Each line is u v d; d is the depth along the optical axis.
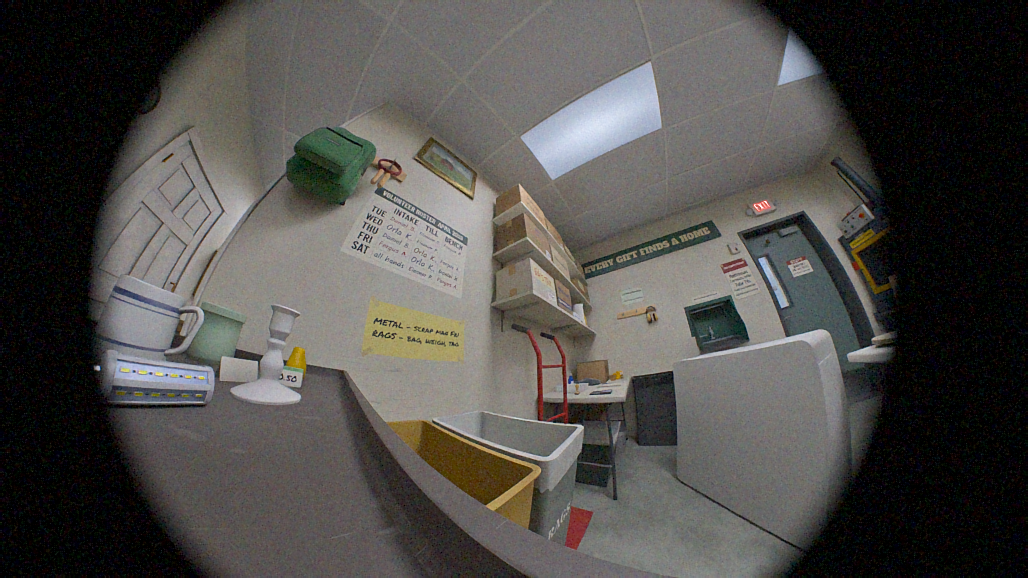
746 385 0.335
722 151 0.665
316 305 0.416
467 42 0.467
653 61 0.366
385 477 0.062
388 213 0.686
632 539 0.296
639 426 1.198
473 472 0.339
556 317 1.284
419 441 0.505
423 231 0.822
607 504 0.568
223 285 0.196
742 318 0.876
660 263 1.666
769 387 0.230
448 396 0.702
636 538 0.293
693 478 0.431
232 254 0.219
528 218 1.174
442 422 0.550
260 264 0.288
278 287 0.328
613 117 0.823
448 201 1.017
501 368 1.002
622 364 1.729
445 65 0.589
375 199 0.642
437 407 0.647
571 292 1.715
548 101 0.819
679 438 0.644
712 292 1.162
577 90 0.707
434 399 0.650
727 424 0.374
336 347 0.439
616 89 0.625
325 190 0.395
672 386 1.111
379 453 0.074
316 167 0.341
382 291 0.610
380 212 0.655
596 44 0.397
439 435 0.468
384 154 0.704
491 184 1.544
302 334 0.365
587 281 2.347
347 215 0.538
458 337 0.834
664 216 1.636
